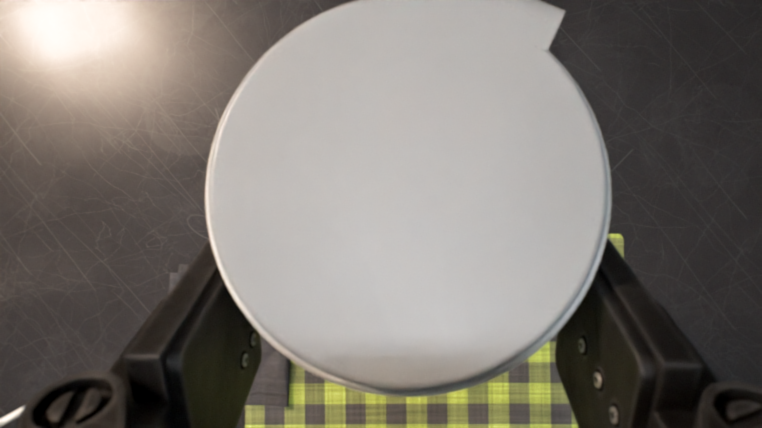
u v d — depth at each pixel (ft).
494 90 0.304
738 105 1.616
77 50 1.661
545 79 0.303
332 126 0.306
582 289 0.305
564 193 0.296
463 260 0.294
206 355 0.295
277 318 0.295
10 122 1.665
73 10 1.662
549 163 0.298
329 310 0.295
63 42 1.662
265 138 0.307
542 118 0.301
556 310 0.289
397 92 0.306
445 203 0.298
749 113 1.615
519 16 0.308
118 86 1.658
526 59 0.305
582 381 0.337
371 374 0.290
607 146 1.624
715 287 1.616
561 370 0.382
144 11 1.657
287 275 0.298
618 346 0.280
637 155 1.622
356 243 0.298
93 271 1.658
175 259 1.653
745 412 0.233
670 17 1.621
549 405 1.622
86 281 1.659
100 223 1.658
